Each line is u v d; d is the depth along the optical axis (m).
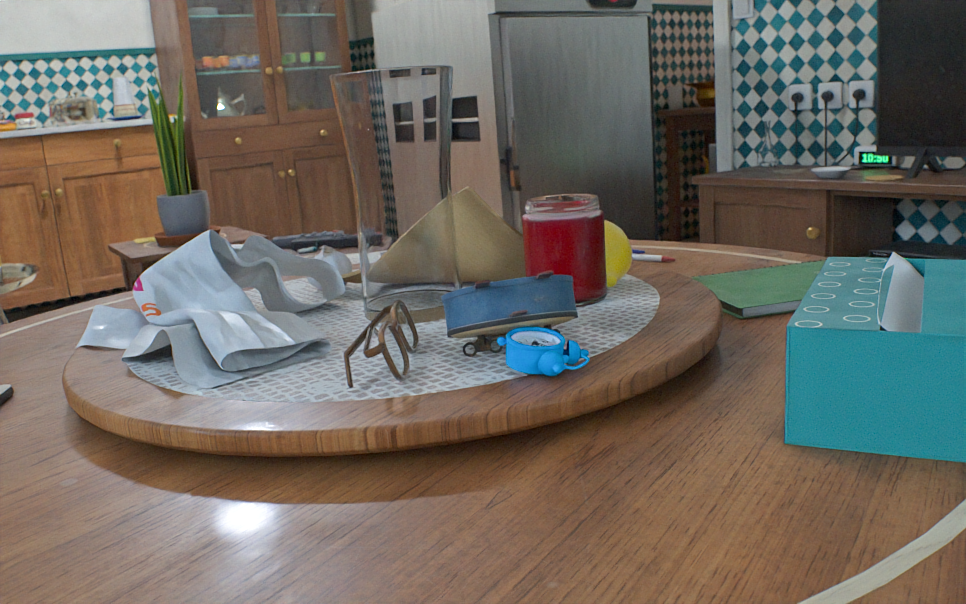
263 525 0.450
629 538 0.408
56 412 0.663
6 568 0.417
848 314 0.495
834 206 2.263
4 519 0.474
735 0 2.809
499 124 2.617
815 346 0.477
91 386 0.625
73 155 3.612
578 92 2.710
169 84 4.125
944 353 0.444
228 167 4.122
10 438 0.609
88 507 0.485
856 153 2.441
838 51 2.572
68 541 0.444
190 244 0.738
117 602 0.381
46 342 0.902
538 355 0.565
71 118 3.616
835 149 2.651
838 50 2.571
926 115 2.145
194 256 0.735
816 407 0.485
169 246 2.386
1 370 0.801
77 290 3.703
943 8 2.050
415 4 2.903
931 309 0.491
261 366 0.637
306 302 0.859
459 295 0.603
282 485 0.499
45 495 0.505
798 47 2.679
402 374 0.580
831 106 2.620
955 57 2.053
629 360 0.589
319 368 0.628
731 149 2.958
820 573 0.362
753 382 0.610
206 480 0.513
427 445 0.509
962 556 0.362
